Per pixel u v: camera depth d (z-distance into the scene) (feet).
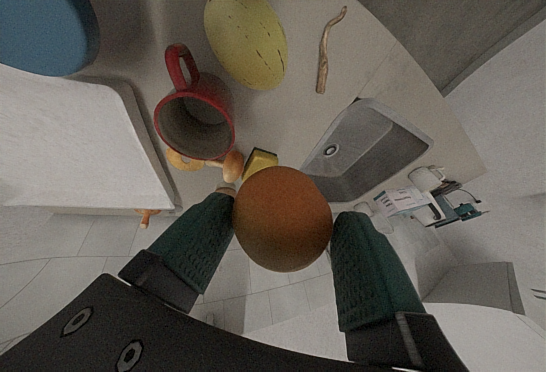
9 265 0.792
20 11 0.182
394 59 0.554
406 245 2.690
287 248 0.201
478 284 1.732
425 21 2.156
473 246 2.875
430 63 2.865
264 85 0.447
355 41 0.488
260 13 0.280
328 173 2.282
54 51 0.210
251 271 1.457
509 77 2.472
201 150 0.552
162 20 0.349
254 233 0.211
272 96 0.643
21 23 0.188
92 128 0.549
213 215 0.210
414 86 0.679
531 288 1.606
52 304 0.756
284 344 1.149
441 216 1.957
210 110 0.624
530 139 2.262
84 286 0.868
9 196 0.674
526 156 2.284
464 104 3.109
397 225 3.025
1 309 0.706
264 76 0.403
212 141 0.599
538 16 2.343
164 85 0.511
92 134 0.572
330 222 0.233
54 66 0.224
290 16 0.406
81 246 1.002
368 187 1.921
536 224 2.181
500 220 2.511
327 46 0.497
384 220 2.949
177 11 0.341
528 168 2.263
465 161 1.731
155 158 0.758
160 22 0.351
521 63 2.390
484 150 2.787
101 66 0.393
